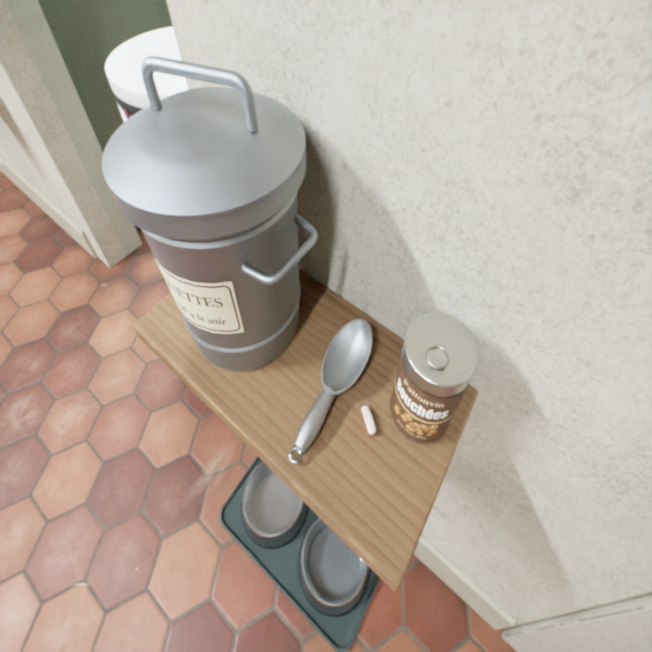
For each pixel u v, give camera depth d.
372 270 0.458
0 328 1.238
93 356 1.188
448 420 0.378
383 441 0.408
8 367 1.156
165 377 1.154
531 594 0.650
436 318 0.366
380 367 0.462
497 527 0.601
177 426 1.066
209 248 0.306
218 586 0.853
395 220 0.392
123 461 1.005
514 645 0.791
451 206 0.340
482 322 0.391
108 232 1.351
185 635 0.802
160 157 0.286
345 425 0.417
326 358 0.436
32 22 0.959
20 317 1.266
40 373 1.148
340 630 0.812
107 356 1.190
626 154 0.239
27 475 0.977
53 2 1.109
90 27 1.211
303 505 0.912
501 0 0.238
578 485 0.430
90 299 1.321
